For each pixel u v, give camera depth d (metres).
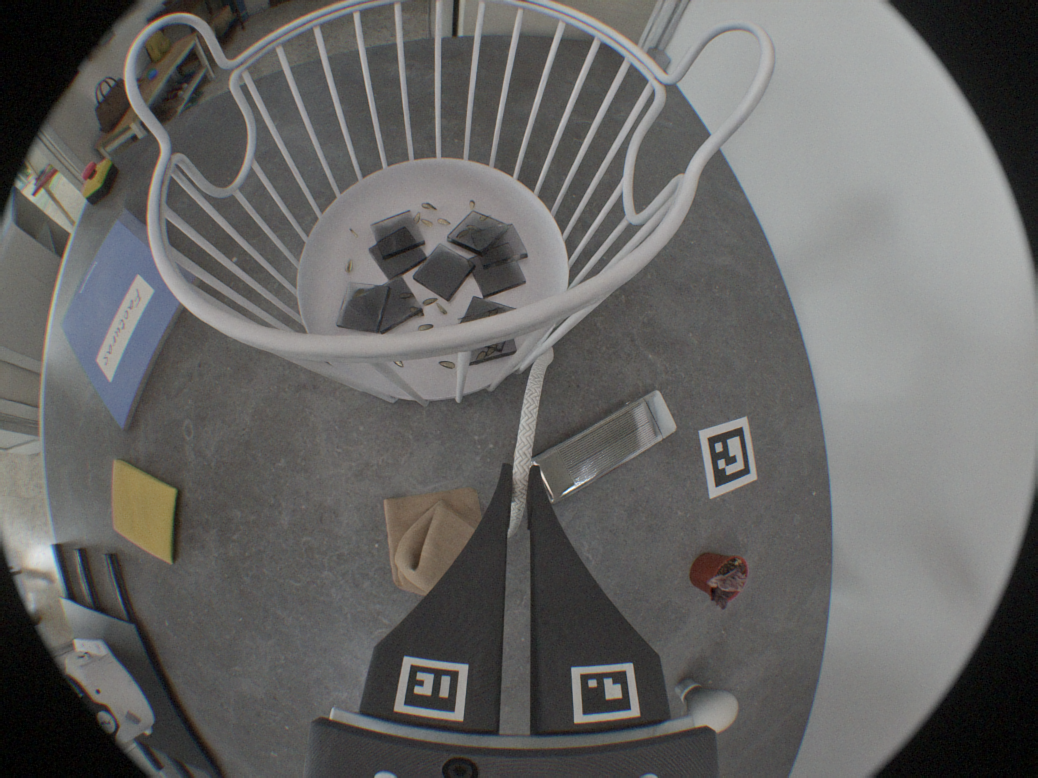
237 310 0.357
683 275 0.437
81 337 0.293
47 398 0.268
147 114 0.086
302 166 0.402
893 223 0.243
